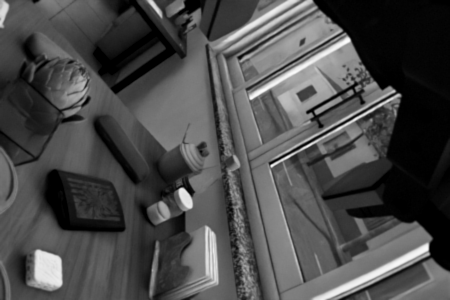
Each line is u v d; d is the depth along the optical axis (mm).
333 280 629
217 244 806
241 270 668
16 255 394
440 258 85
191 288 572
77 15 2698
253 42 1771
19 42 608
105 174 656
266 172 961
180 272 583
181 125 1360
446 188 89
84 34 2646
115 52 2622
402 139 72
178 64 1937
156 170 850
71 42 2398
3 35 573
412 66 56
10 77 543
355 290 626
